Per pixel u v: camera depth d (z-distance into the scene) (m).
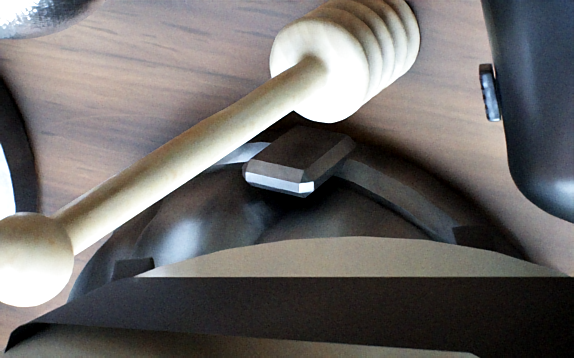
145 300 0.088
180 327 0.077
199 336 0.087
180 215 0.237
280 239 0.225
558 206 0.171
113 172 0.289
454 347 0.057
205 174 0.253
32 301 0.154
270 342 0.084
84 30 0.276
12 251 0.151
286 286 0.079
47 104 0.291
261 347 0.084
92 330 0.094
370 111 0.246
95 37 0.275
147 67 0.271
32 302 0.154
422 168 0.245
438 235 0.233
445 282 0.068
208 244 0.228
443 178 0.244
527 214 0.238
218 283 0.086
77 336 0.094
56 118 0.291
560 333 0.056
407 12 0.230
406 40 0.227
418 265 0.095
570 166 0.164
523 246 0.241
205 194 0.241
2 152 0.289
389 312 0.066
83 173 0.294
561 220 0.234
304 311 0.071
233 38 0.256
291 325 0.069
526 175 0.172
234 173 0.247
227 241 0.228
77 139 0.291
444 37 0.231
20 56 0.289
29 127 0.297
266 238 0.228
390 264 0.095
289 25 0.217
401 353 0.082
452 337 0.058
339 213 0.230
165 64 0.268
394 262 0.095
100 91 0.281
